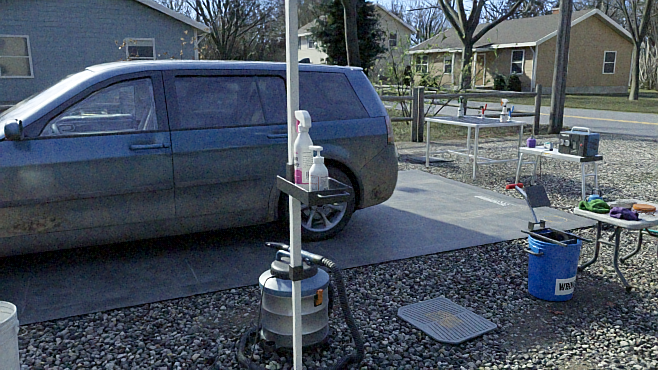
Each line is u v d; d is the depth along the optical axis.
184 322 2.968
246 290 3.402
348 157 4.305
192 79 3.960
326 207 4.348
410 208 5.394
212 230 4.023
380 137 4.432
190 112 4.040
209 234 4.545
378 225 4.794
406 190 6.219
